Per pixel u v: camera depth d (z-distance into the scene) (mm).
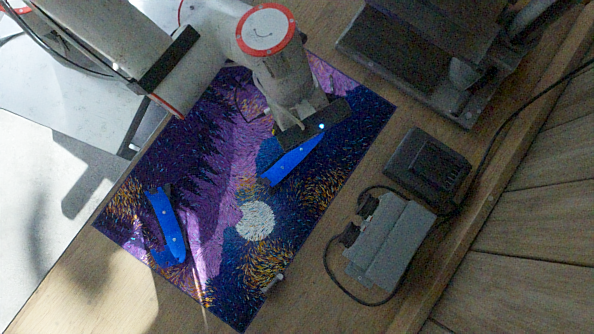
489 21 679
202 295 839
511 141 842
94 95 897
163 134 894
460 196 872
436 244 856
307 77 572
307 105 616
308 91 598
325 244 856
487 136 893
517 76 914
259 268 848
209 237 858
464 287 695
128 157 938
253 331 829
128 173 882
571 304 448
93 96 896
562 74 821
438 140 842
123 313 835
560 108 783
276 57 486
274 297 840
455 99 879
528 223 634
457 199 871
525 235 621
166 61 505
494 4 683
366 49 888
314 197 871
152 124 1568
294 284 844
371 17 900
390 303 837
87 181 1786
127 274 848
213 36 530
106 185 1783
